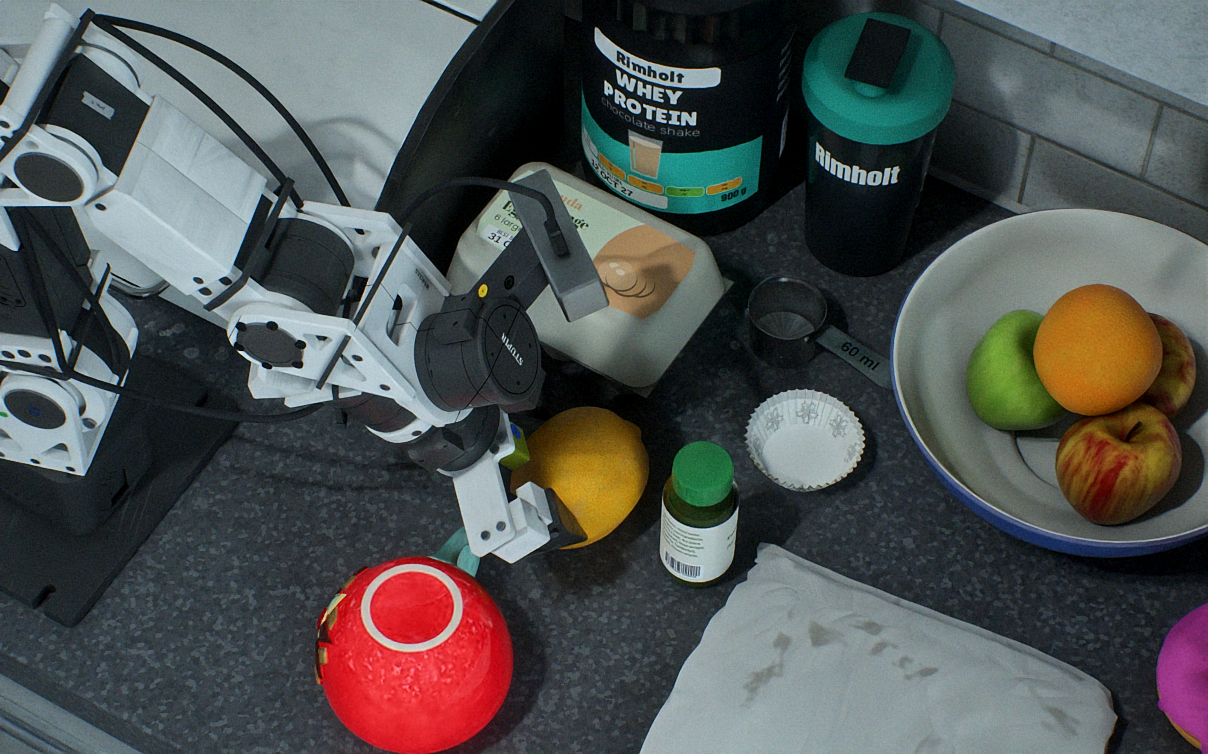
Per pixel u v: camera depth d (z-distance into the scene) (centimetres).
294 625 159.6
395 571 151.0
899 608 158.2
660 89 164.8
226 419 150.5
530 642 159.1
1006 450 165.1
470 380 142.3
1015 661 156.0
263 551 162.5
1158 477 156.8
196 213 137.9
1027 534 154.9
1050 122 170.7
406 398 142.4
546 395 169.3
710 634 156.8
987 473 162.9
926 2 168.6
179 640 158.9
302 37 163.6
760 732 152.4
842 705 153.8
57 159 132.7
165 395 167.9
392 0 164.2
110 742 172.5
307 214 143.4
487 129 168.7
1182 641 155.1
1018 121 172.2
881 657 155.6
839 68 162.1
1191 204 169.4
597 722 156.0
